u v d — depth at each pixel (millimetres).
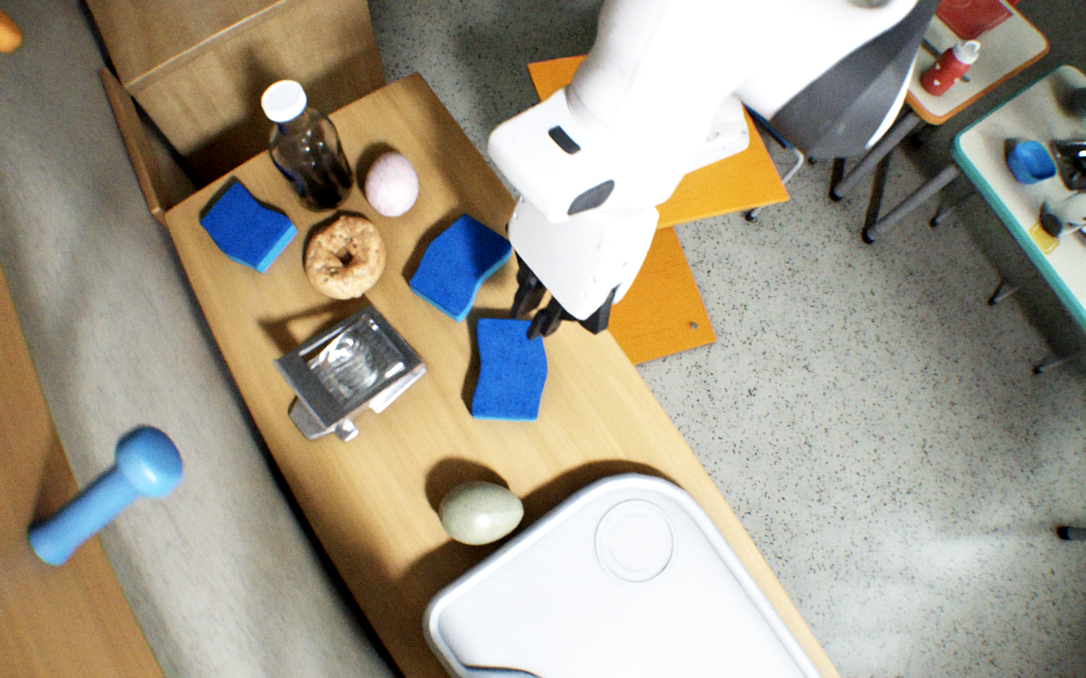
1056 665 1313
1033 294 1614
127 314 426
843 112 301
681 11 248
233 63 836
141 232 564
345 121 682
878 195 1654
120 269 455
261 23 803
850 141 320
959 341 1545
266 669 325
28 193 345
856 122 305
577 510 560
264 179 655
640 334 1467
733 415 1442
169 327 512
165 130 858
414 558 560
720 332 1496
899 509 1404
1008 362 1541
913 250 1612
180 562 308
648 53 271
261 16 784
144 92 769
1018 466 1456
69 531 182
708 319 1490
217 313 610
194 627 280
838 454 1433
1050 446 1480
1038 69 1898
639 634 530
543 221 419
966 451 1458
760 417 1445
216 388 559
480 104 1632
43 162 392
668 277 1513
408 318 622
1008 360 1543
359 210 651
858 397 1477
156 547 292
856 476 1420
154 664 207
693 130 312
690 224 1572
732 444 1423
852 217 1623
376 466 580
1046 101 1192
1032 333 1575
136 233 545
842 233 1604
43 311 298
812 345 1505
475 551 565
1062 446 1483
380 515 568
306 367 533
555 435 600
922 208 1658
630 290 1496
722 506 591
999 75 1200
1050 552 1395
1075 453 1480
